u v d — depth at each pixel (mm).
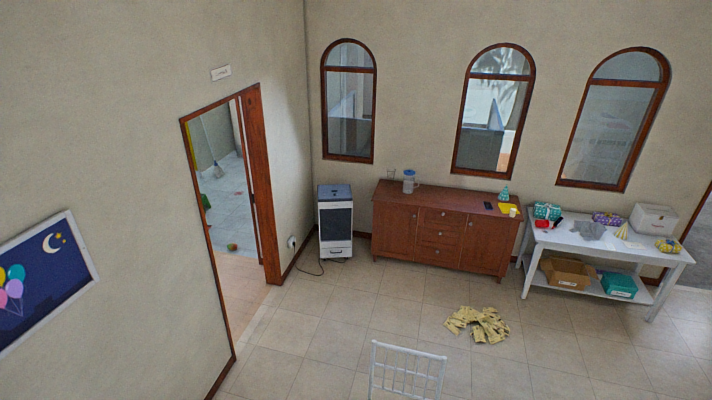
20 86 1275
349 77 5389
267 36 2893
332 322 3424
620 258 3193
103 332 1749
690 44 2836
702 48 2828
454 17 3189
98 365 1746
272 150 3246
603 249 3156
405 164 3963
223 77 2399
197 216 2332
